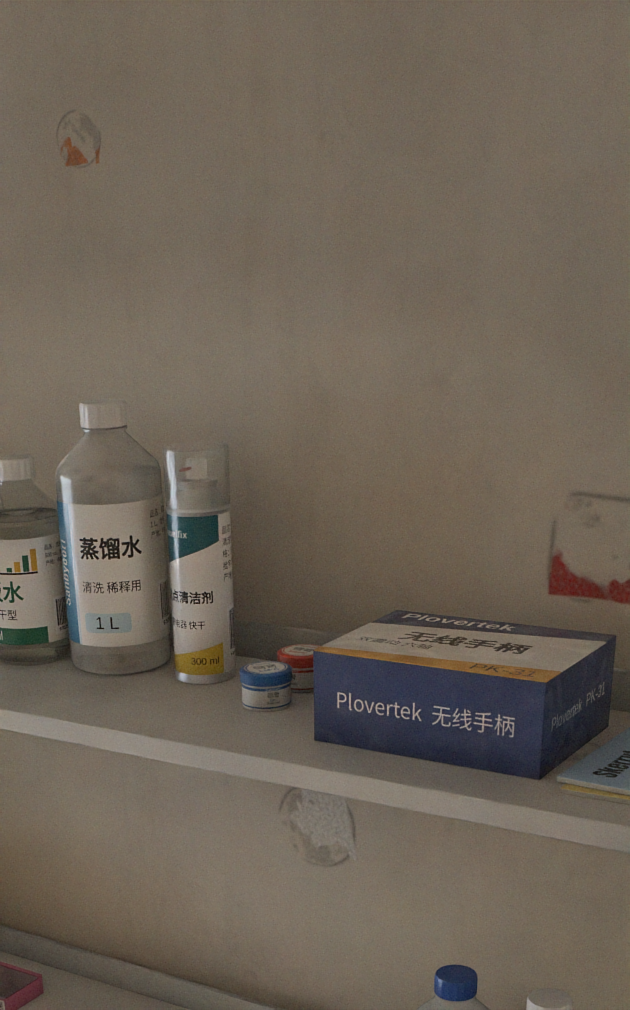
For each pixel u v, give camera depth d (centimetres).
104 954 156.1
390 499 114.5
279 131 107.5
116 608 117.8
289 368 114.9
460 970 115.2
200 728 107.3
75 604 119.1
